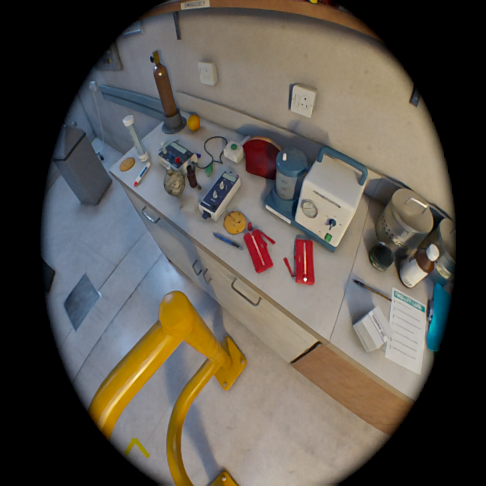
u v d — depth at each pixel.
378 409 0.742
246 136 1.036
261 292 0.639
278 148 0.779
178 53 0.956
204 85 1.004
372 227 0.731
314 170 0.595
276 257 0.688
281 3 0.366
